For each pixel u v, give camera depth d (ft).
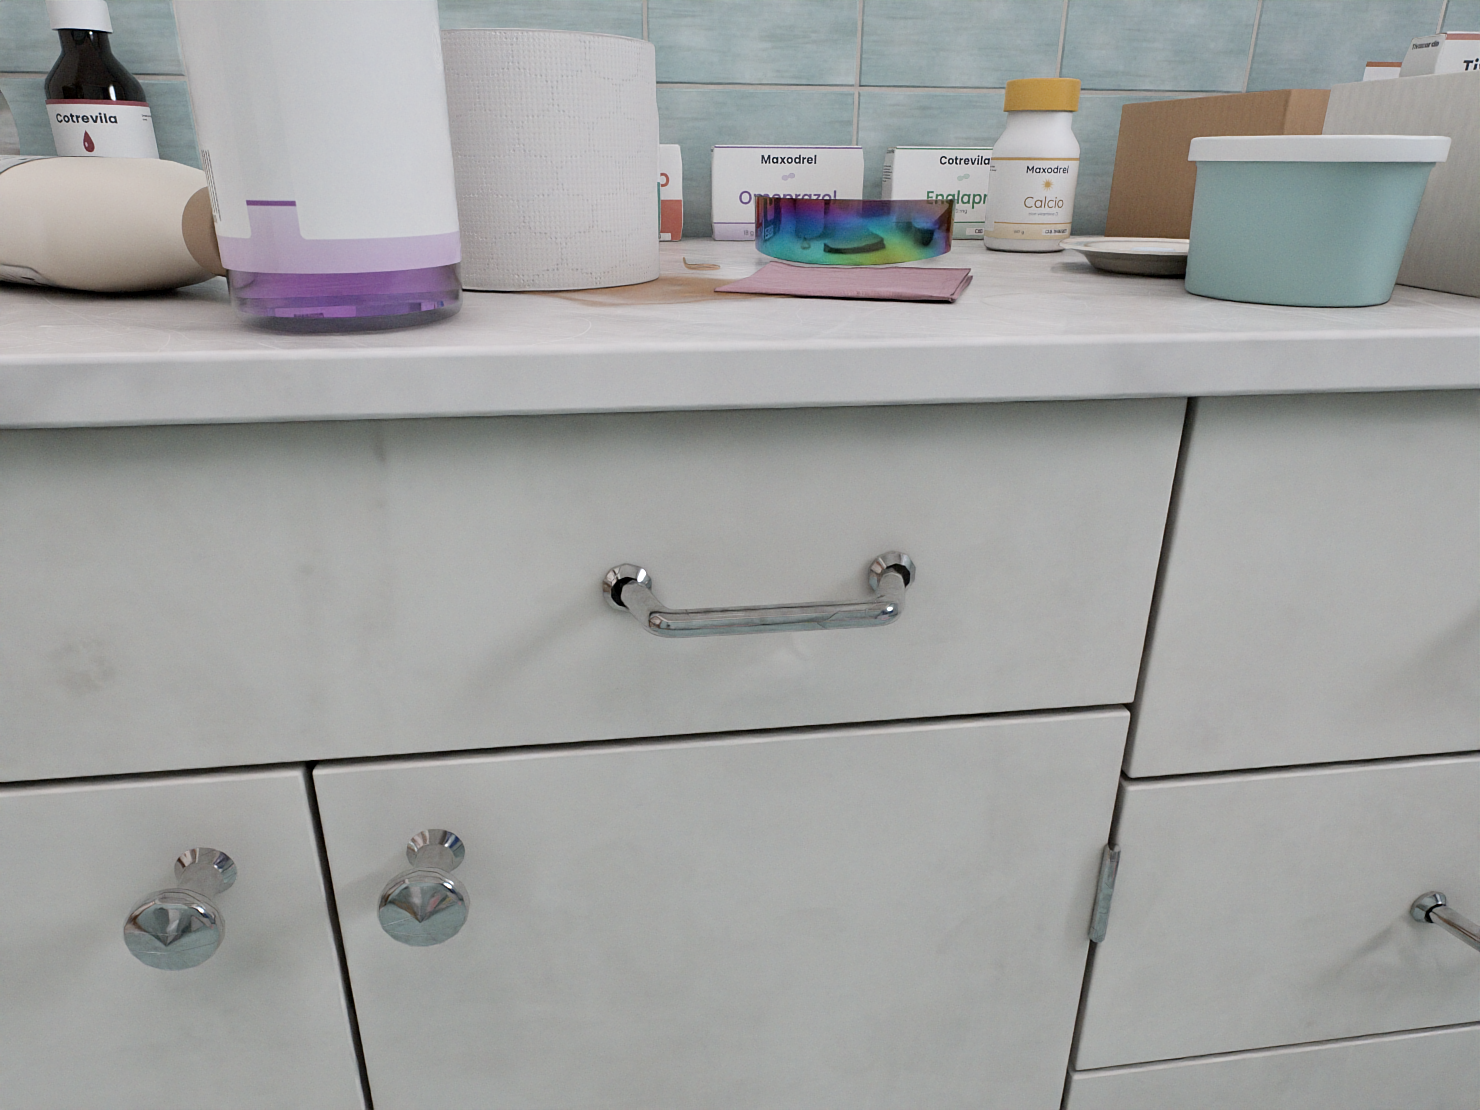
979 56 2.308
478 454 1.053
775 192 2.197
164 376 0.940
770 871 1.316
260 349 0.952
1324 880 1.467
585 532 1.102
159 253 1.213
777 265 1.613
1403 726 1.376
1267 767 1.396
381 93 0.962
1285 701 1.330
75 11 1.890
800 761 1.257
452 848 1.220
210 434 1.007
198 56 0.940
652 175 1.428
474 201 1.311
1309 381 1.110
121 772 1.132
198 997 1.263
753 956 1.367
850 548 1.155
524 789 1.215
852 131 2.334
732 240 2.231
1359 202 1.208
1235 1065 1.595
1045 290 1.419
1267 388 1.106
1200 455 1.174
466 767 1.192
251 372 0.949
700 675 1.190
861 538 1.152
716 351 1.005
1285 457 1.191
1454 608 1.312
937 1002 1.449
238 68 0.923
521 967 1.317
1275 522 1.223
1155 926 1.453
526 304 1.253
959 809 1.321
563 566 1.113
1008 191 1.956
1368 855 1.460
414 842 1.216
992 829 1.342
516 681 1.159
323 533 1.061
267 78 0.923
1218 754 1.348
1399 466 1.218
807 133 2.319
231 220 0.991
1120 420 1.142
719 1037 1.414
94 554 1.035
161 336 1.016
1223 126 1.906
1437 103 1.422
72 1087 1.288
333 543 1.067
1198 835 1.398
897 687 1.236
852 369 1.031
